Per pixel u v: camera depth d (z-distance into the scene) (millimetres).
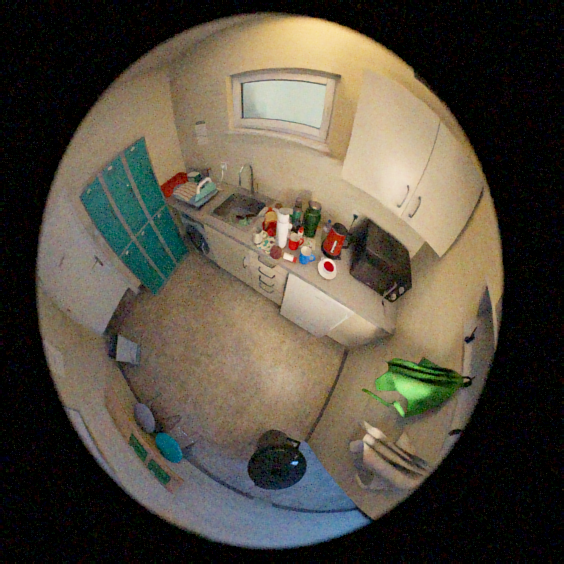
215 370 1507
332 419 1012
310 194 1204
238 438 1147
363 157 525
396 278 774
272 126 918
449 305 354
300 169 1076
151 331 1627
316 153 899
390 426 397
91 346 803
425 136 185
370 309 927
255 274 1525
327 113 638
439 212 365
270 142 1007
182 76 492
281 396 1410
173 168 1574
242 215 1557
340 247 1029
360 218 1068
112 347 1060
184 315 1780
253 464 660
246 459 1012
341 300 958
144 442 463
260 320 1807
